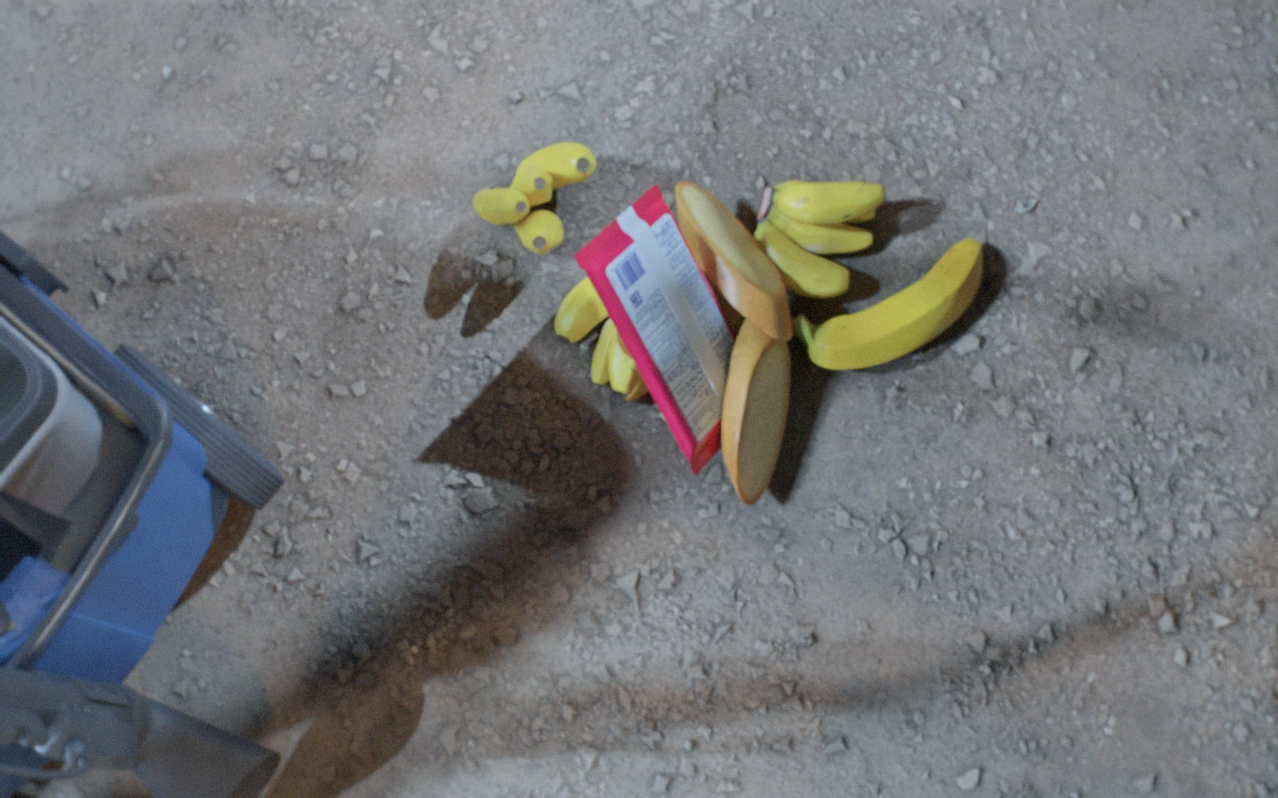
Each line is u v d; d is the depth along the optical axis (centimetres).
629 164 123.4
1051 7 125.5
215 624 115.1
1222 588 111.8
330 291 121.8
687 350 110.6
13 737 78.4
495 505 116.5
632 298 106.9
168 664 114.4
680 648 112.8
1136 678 110.4
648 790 110.2
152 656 114.6
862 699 111.1
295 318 121.4
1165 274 118.6
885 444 116.2
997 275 119.3
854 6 126.3
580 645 113.3
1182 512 113.6
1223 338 117.0
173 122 126.8
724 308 116.0
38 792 112.1
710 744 110.8
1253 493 113.7
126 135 126.7
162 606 106.1
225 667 114.1
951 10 125.8
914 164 122.2
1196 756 108.6
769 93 124.5
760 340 113.0
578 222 122.3
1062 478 114.8
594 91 125.4
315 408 119.3
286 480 117.8
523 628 113.9
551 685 112.6
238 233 123.7
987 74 124.0
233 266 122.9
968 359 117.7
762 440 113.5
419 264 122.0
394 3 128.7
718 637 112.9
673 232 110.1
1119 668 110.7
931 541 114.0
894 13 126.0
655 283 108.6
